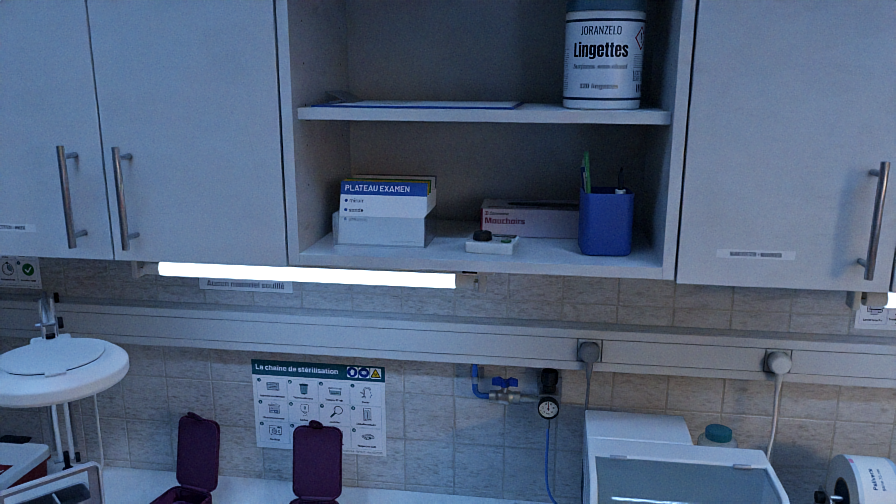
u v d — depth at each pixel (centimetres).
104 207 121.4
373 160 145.0
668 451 127.2
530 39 135.4
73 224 119.0
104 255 123.5
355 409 160.8
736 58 102.4
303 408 162.5
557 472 157.8
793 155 104.4
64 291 164.2
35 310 160.6
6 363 109.3
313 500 153.6
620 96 111.6
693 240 109.2
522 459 158.2
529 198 142.5
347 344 152.1
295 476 154.0
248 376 162.8
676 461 124.6
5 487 150.0
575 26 111.5
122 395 168.7
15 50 117.0
